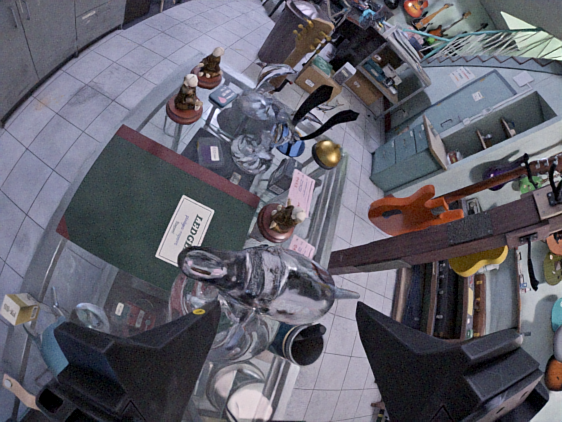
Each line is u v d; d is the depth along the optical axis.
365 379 1.554
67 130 0.860
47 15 0.406
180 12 1.561
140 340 0.061
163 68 1.335
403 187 2.179
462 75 1.932
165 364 0.060
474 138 1.767
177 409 0.060
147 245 0.292
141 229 0.293
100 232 0.254
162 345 0.061
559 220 0.345
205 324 0.093
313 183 0.546
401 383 0.062
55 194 0.775
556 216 0.344
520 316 1.057
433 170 1.891
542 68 0.879
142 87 1.211
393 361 0.071
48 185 0.752
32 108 0.692
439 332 1.449
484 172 1.457
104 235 0.257
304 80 2.055
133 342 0.054
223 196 0.385
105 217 0.263
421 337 0.068
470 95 1.744
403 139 1.996
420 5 2.401
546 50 1.254
